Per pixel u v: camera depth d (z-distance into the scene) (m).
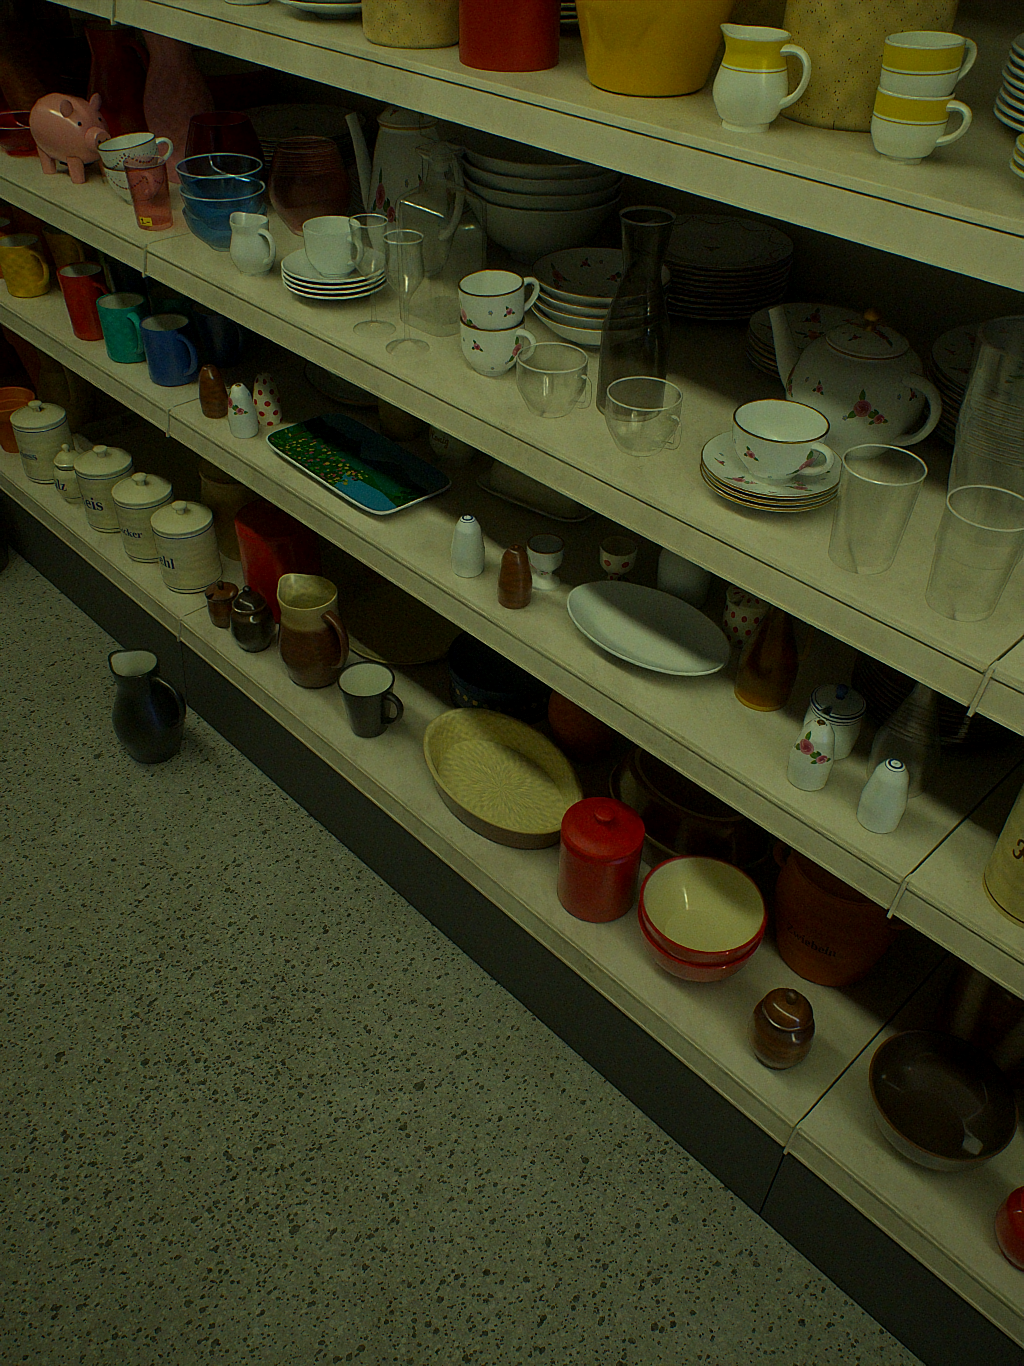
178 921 1.732
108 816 1.898
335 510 1.556
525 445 1.205
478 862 1.578
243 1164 1.438
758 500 1.047
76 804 1.917
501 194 1.481
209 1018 1.601
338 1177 1.428
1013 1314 1.146
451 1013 1.617
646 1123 1.494
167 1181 1.418
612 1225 1.389
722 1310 1.316
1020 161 0.786
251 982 1.650
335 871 1.816
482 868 1.574
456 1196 1.412
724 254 1.443
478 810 1.644
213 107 1.803
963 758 1.196
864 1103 1.307
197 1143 1.458
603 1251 1.365
